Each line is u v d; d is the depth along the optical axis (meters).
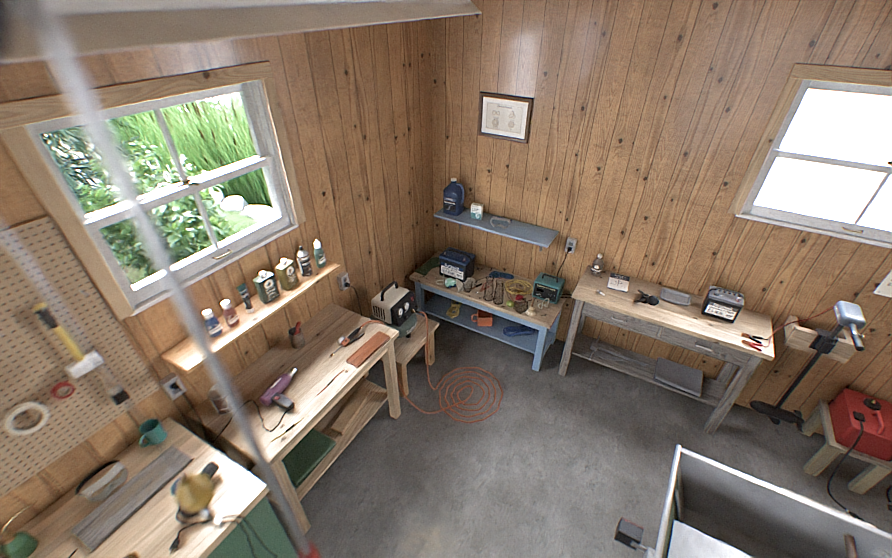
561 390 3.330
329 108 2.318
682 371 3.145
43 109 1.295
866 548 1.681
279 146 2.091
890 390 2.651
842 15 1.914
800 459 2.872
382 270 3.298
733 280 2.770
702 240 2.734
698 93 2.332
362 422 2.808
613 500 2.627
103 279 1.586
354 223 2.815
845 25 1.926
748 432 3.040
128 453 1.866
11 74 1.224
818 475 2.779
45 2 0.251
